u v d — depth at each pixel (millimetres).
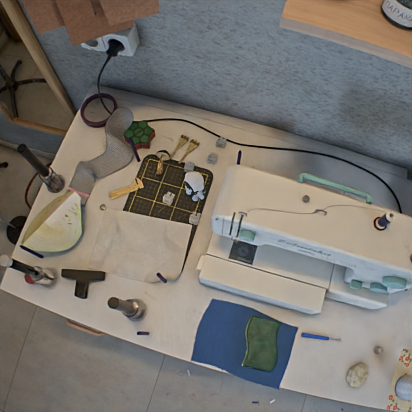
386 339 778
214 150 929
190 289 818
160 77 890
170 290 817
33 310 1506
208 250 756
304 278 737
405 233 573
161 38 753
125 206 877
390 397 733
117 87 986
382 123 788
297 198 587
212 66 797
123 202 884
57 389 1398
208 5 631
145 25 726
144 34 754
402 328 785
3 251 1589
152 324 793
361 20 413
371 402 732
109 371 1431
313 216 578
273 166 915
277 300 725
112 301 612
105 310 801
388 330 785
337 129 869
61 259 838
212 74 823
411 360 760
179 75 862
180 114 963
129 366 1439
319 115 843
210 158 900
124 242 848
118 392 1403
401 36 407
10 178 1708
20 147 708
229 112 949
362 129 835
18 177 1710
